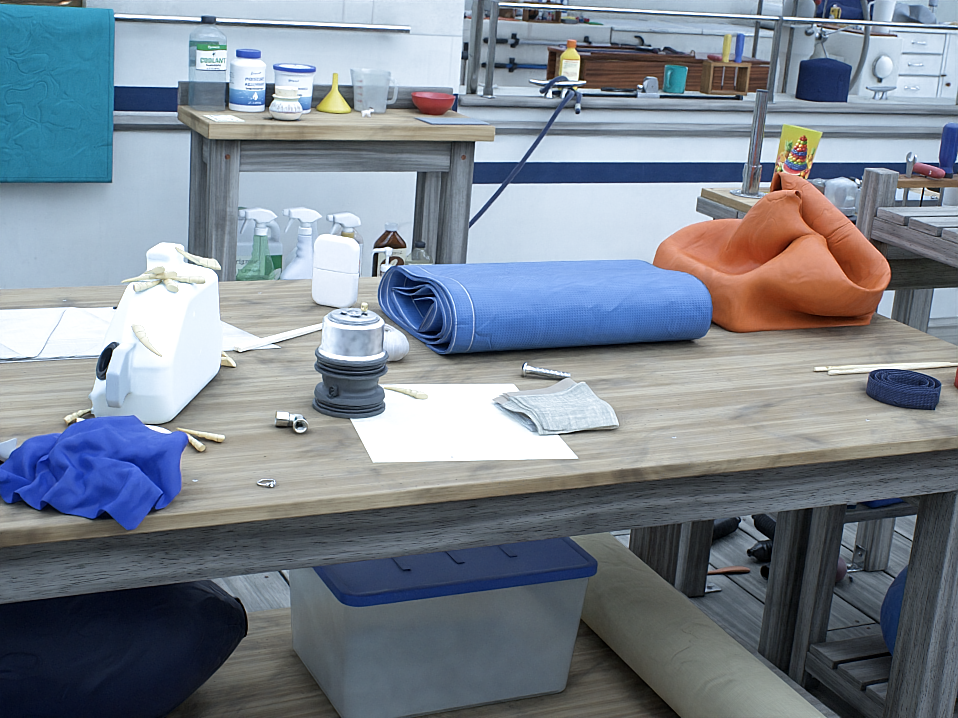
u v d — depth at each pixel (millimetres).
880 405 2072
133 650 2076
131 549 1592
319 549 1688
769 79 5110
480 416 1895
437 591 2196
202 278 1811
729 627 3150
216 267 1902
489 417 1894
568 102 4786
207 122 3640
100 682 2055
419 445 1778
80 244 4287
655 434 1882
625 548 2618
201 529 1619
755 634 3128
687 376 2132
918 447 1949
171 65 4250
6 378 1894
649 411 1968
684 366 2179
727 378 2138
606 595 2488
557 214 4916
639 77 7376
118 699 2069
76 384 1892
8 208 4174
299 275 3907
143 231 4353
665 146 5015
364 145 3875
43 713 2024
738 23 10154
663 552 2832
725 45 5433
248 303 2321
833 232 2425
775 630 2960
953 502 2082
